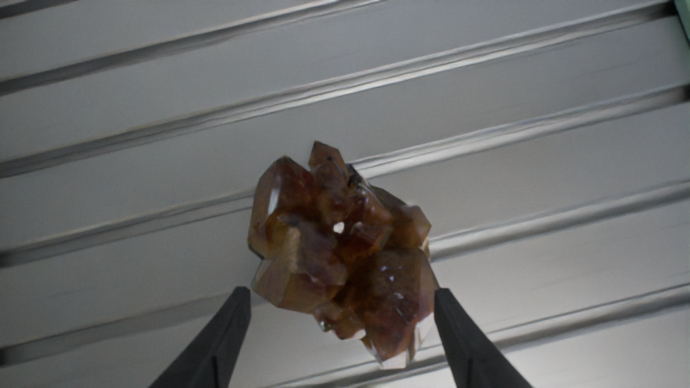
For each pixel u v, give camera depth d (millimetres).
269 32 268
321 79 260
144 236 245
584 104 250
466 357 117
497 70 256
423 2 268
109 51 270
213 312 246
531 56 257
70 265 243
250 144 254
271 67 263
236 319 138
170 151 255
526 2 264
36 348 247
